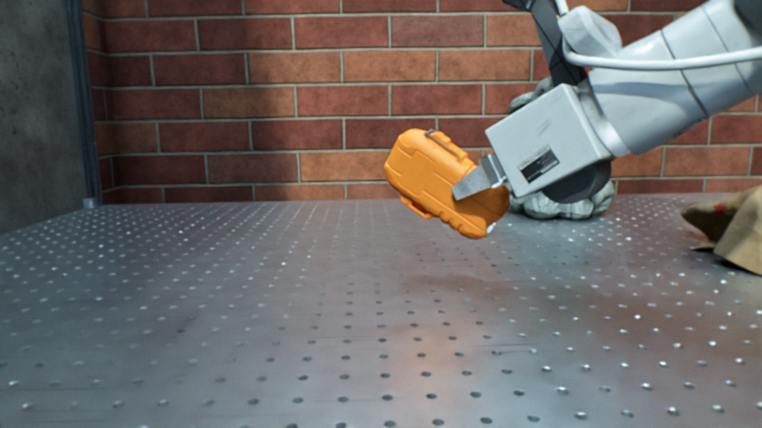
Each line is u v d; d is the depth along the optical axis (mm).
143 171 1169
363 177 1179
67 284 487
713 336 351
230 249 615
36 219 794
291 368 316
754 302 413
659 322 377
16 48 752
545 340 351
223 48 1121
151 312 413
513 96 1149
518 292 448
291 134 1158
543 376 302
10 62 739
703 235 649
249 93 1140
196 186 1177
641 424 252
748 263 488
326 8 1109
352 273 511
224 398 283
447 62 1133
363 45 1124
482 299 432
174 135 1155
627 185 1190
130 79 1131
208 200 1184
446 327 375
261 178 1176
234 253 596
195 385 297
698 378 295
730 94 316
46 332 374
